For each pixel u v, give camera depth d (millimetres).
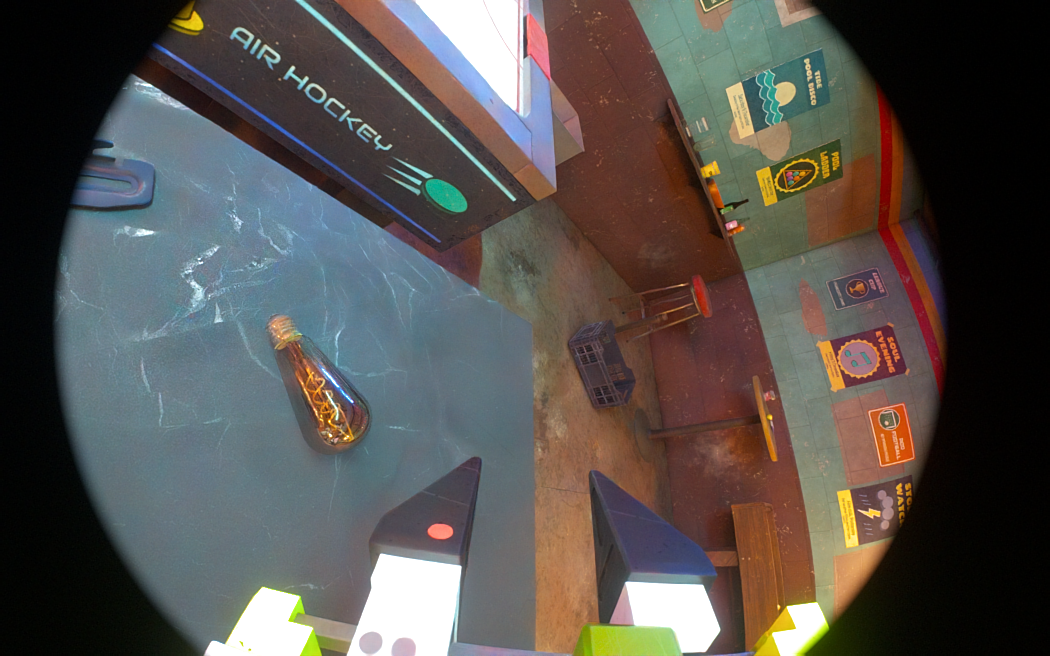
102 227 254
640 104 2234
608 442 2573
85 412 220
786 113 2173
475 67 731
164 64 550
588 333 2469
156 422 259
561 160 2156
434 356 510
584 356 2440
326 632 95
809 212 2901
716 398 3406
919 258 2655
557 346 2365
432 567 100
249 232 357
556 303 2517
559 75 2107
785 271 3409
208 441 285
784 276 3400
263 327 346
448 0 726
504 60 866
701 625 87
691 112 2251
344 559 343
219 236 332
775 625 93
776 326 3296
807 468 2748
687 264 3614
